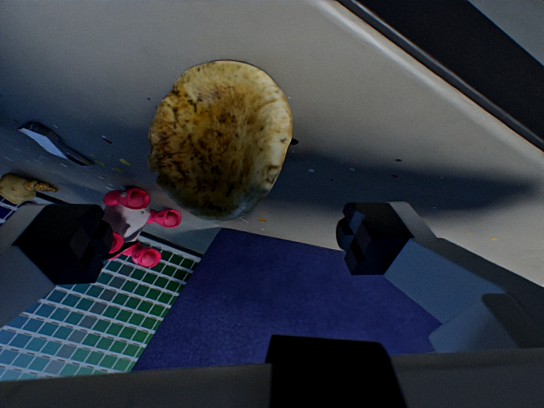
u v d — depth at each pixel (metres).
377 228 0.067
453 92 0.080
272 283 0.272
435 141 0.098
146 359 0.274
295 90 0.097
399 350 0.205
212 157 0.109
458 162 0.104
